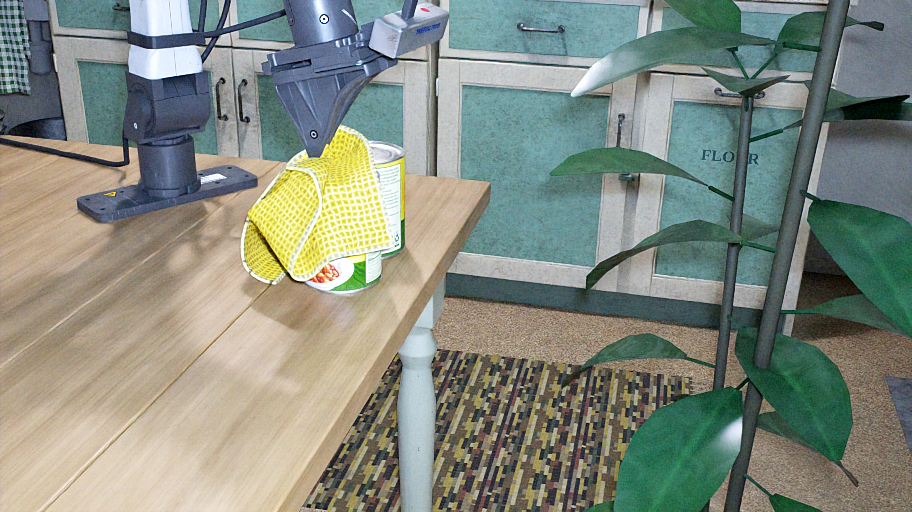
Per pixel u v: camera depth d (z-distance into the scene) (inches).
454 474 73.30
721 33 29.92
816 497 71.81
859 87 101.56
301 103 33.52
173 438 26.12
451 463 74.58
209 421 26.92
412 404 48.09
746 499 71.43
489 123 92.60
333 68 31.23
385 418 80.24
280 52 31.75
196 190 43.28
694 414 34.04
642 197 91.55
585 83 29.11
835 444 32.76
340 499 70.24
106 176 46.15
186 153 42.39
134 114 40.65
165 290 34.65
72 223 40.47
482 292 101.95
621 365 89.55
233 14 91.91
